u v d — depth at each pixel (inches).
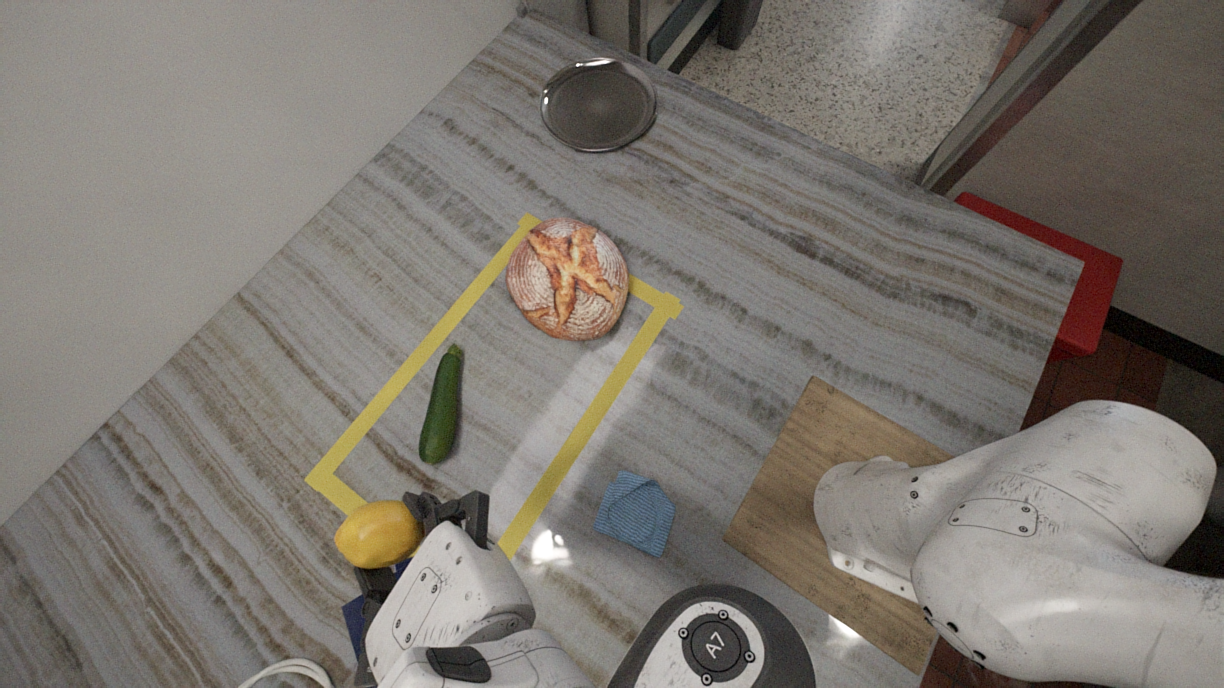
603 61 39.16
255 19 25.88
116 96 22.81
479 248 33.88
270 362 31.42
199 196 28.11
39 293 24.23
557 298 28.31
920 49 85.69
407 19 33.37
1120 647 10.76
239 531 27.83
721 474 28.01
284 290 33.24
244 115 27.88
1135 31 39.60
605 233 33.95
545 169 36.07
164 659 25.70
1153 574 10.76
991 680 53.07
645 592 26.02
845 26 88.28
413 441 29.30
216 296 32.19
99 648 25.98
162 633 26.13
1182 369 64.28
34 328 24.81
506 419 29.57
